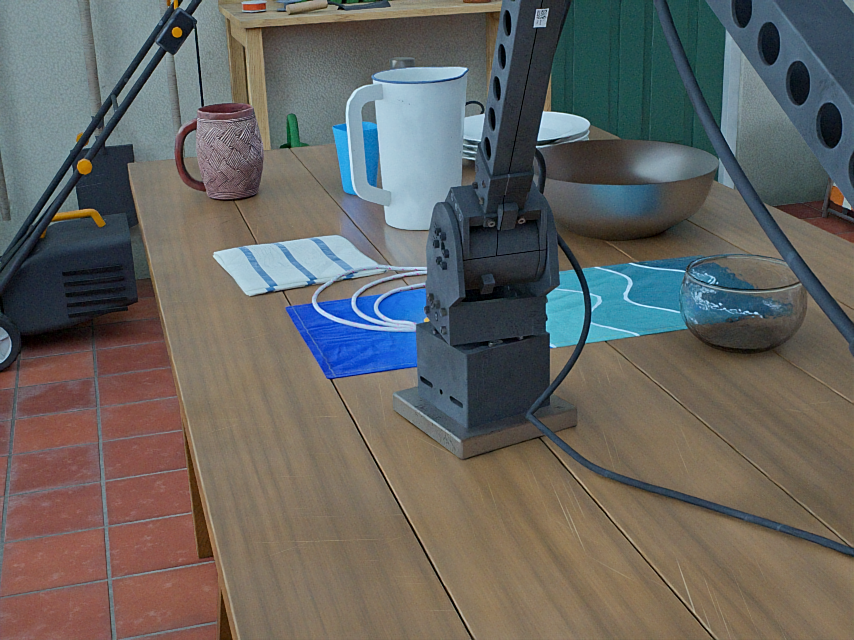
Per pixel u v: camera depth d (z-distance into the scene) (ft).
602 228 4.854
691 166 5.260
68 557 7.412
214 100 12.244
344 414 3.464
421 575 2.653
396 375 3.722
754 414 3.370
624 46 13.473
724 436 3.247
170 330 4.163
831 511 2.851
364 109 12.711
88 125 11.978
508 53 2.653
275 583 2.642
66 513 7.937
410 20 12.532
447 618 2.496
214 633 6.612
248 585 2.637
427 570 2.671
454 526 2.848
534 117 2.786
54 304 10.533
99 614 6.818
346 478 3.094
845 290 4.318
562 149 5.428
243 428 3.397
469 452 3.168
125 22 11.752
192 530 7.678
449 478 3.076
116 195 12.146
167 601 6.923
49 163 11.994
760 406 3.419
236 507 2.969
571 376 3.668
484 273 3.041
